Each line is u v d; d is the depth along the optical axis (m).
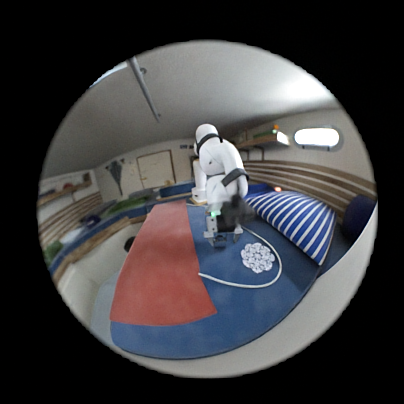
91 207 0.686
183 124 0.624
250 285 0.144
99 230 0.418
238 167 0.182
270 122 0.476
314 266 0.111
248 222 0.120
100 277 0.335
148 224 0.408
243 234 0.303
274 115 0.359
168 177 1.227
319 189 0.314
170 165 1.157
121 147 0.626
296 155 0.414
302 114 0.183
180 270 0.198
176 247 0.274
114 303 0.069
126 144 0.622
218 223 0.201
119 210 0.643
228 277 0.174
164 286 0.153
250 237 0.284
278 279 0.135
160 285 0.154
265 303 0.097
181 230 0.354
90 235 0.336
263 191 0.627
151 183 1.181
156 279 0.168
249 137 0.821
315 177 0.321
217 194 0.221
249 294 0.126
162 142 0.986
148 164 1.043
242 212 0.110
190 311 0.105
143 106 0.232
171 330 0.063
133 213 0.666
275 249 0.216
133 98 0.137
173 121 0.529
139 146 0.846
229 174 0.187
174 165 1.203
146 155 0.985
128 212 0.644
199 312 0.103
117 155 0.775
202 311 0.105
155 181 1.189
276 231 0.283
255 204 0.366
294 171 0.480
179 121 0.552
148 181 1.151
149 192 1.041
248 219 0.117
